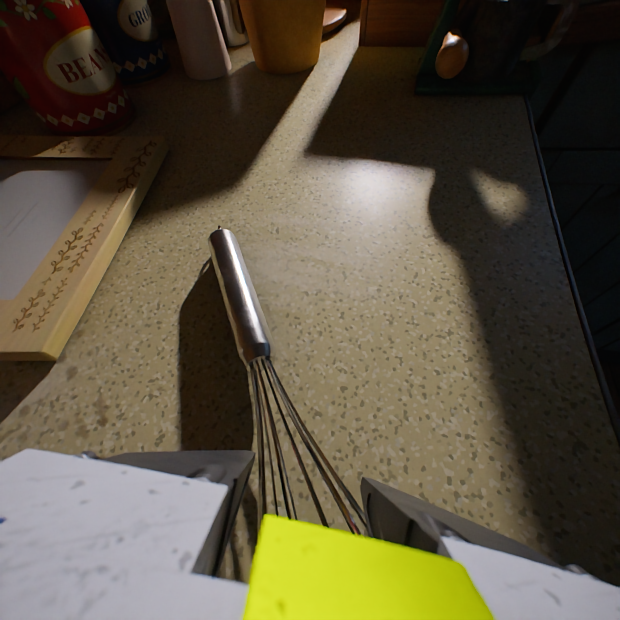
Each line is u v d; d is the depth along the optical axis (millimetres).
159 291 215
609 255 642
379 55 402
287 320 195
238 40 444
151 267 228
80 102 305
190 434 161
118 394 175
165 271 224
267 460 151
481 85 323
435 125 305
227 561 132
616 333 832
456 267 209
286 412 163
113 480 59
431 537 66
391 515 89
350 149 294
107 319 204
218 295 209
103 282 222
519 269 204
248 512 141
